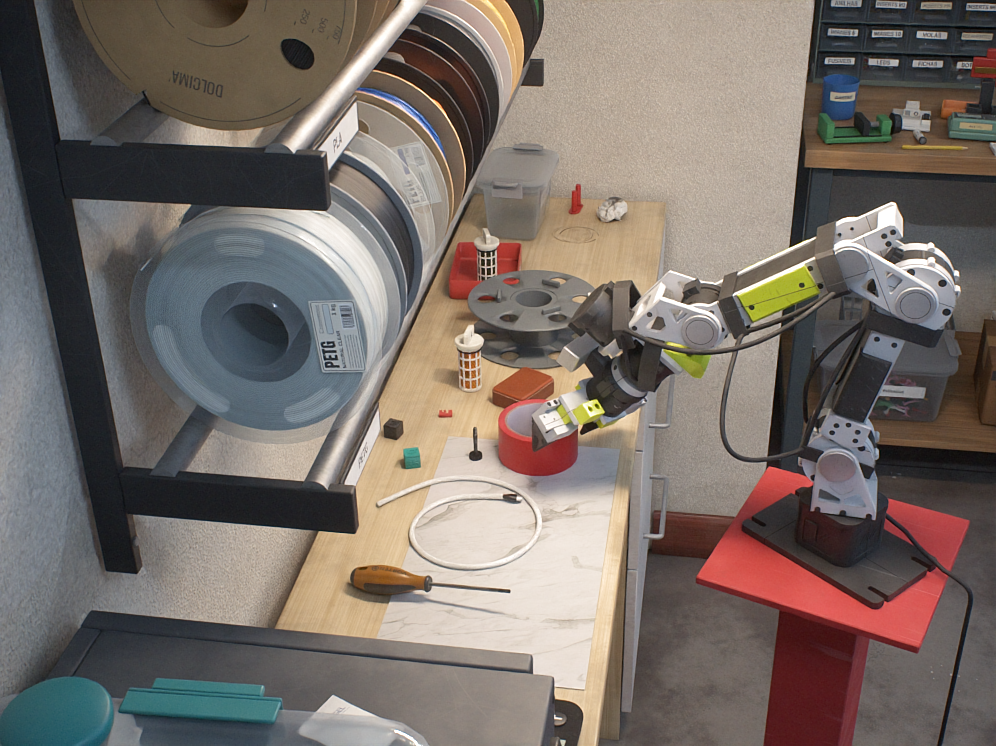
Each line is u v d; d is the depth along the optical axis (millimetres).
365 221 1041
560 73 2392
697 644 2634
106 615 980
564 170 2485
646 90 2382
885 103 2740
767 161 2412
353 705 895
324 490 979
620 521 1601
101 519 1028
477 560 1538
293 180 853
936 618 2689
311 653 941
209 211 996
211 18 898
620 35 2339
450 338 2010
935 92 2797
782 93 2344
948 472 3140
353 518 987
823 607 1542
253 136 1353
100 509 1023
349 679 917
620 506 1628
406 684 912
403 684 912
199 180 864
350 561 1542
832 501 1567
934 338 1434
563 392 1866
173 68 902
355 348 997
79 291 924
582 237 2324
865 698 2496
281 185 857
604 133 2436
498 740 865
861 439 1512
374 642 950
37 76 846
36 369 937
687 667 2578
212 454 1297
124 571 1052
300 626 1444
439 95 1300
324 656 938
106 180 876
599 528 1587
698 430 2725
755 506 1717
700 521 2823
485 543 1566
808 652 1674
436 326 2045
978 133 2528
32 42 834
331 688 910
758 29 2295
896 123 2533
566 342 1987
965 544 2899
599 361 1605
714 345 1510
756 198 2451
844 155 2506
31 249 919
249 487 988
